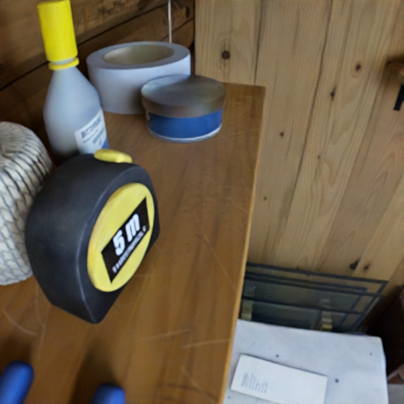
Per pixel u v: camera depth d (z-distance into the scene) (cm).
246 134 29.7
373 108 90.7
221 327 15.3
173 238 19.7
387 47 78.2
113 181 13.3
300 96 93.6
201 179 24.3
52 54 17.0
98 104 21.0
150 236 18.3
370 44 79.0
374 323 154.2
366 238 124.3
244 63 90.6
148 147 27.7
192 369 13.6
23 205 13.9
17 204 13.6
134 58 37.7
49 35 16.2
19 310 15.4
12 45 24.7
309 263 140.3
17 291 16.3
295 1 76.5
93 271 12.9
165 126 27.3
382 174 104.3
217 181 24.1
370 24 75.6
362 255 130.9
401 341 121.9
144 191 15.4
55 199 12.8
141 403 12.4
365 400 62.9
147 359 13.9
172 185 23.7
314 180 111.9
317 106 94.4
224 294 16.7
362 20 75.5
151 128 28.7
